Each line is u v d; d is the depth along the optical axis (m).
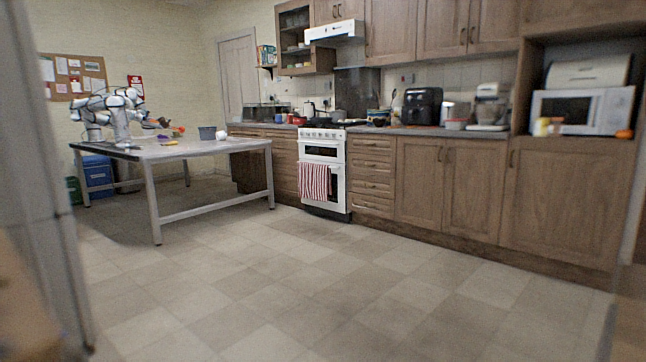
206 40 5.301
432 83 3.029
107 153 3.016
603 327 1.740
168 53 5.071
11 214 1.385
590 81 1.994
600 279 2.051
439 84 2.989
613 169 1.870
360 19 3.032
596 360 1.526
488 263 2.430
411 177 2.695
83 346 1.707
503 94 2.317
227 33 4.877
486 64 2.710
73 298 1.592
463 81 2.850
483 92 2.263
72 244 1.548
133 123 4.861
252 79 4.727
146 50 4.853
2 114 1.291
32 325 0.619
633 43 2.138
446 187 2.515
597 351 1.581
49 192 1.472
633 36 2.104
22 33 1.336
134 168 4.653
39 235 1.459
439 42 2.610
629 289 2.072
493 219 2.334
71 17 4.208
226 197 4.333
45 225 1.469
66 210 1.514
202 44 5.397
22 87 1.356
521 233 2.233
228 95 5.203
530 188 2.148
